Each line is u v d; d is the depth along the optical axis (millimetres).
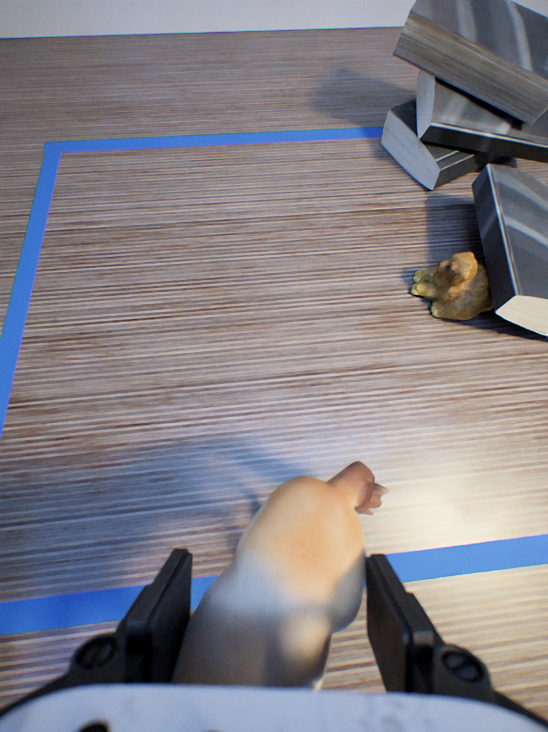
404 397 304
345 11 517
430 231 380
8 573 246
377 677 228
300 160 419
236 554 115
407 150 400
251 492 271
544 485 278
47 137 425
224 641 97
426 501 271
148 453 280
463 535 262
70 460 277
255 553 110
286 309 337
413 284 352
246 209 386
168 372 308
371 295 345
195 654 98
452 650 79
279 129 441
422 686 76
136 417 292
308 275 353
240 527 261
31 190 390
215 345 320
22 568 247
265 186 401
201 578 247
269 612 100
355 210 390
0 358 309
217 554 253
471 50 308
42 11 481
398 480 277
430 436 291
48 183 394
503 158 430
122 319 328
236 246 366
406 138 393
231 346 320
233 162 415
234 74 485
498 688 227
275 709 50
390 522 265
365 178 410
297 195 397
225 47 510
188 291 342
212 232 372
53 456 278
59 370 306
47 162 407
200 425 290
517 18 320
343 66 498
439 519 266
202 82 476
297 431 290
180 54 501
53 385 301
